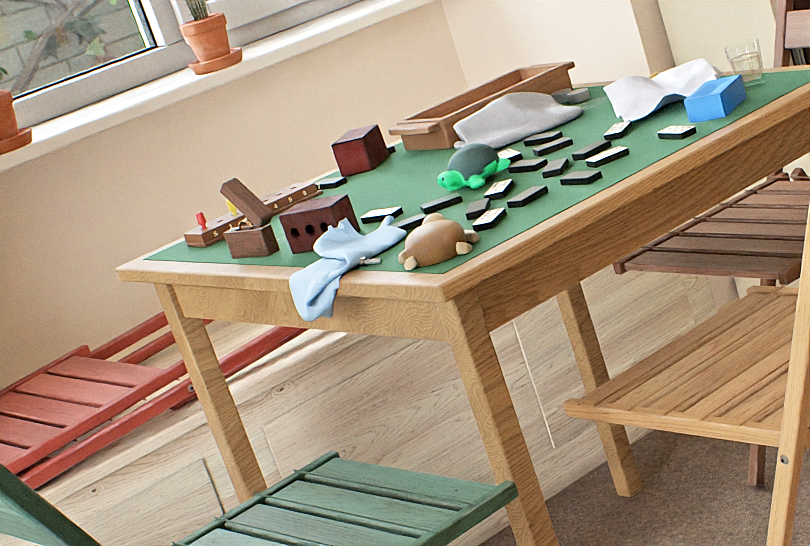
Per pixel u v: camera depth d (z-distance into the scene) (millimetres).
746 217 2632
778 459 1811
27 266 2942
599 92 2554
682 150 2069
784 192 2709
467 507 1868
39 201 2949
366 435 2768
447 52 3514
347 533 1906
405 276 1880
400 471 2035
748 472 2846
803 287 1672
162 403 2529
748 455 2981
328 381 2717
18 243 2929
